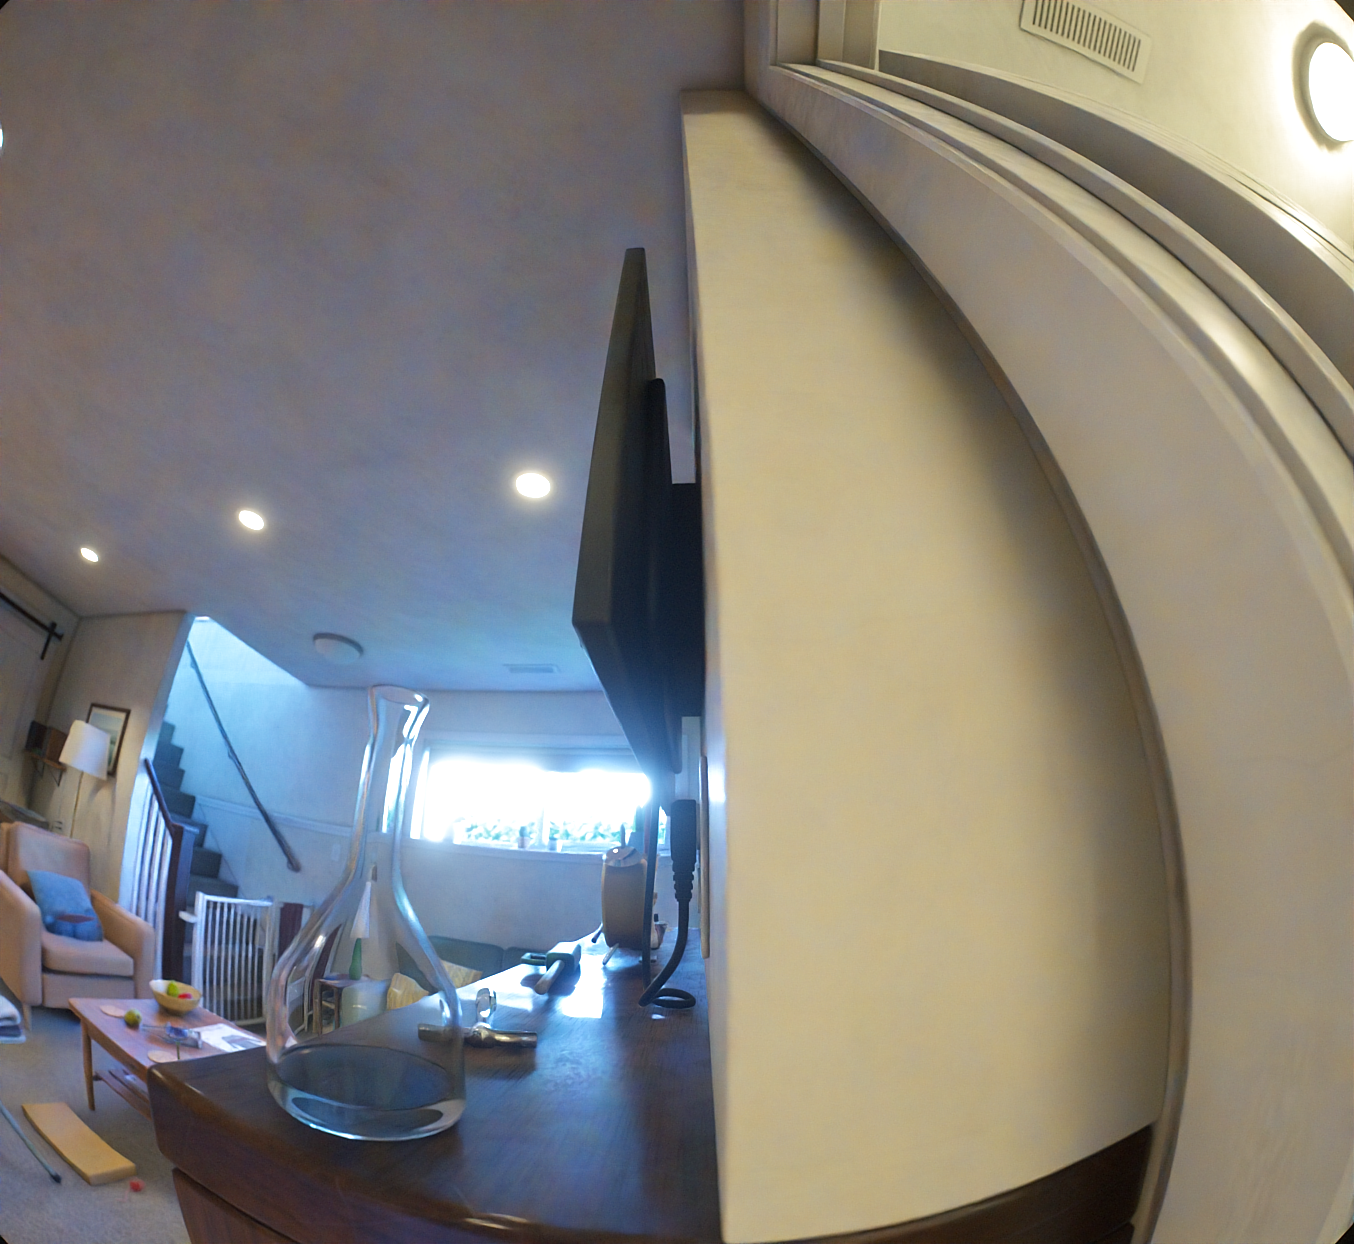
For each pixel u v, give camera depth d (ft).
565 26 1.712
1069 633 0.401
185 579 6.904
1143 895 0.285
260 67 1.383
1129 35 0.959
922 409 0.543
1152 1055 0.213
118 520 5.274
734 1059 0.272
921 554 0.447
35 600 6.582
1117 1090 0.206
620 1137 0.378
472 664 9.907
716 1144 0.363
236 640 12.227
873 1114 0.241
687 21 1.716
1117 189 0.359
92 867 5.315
